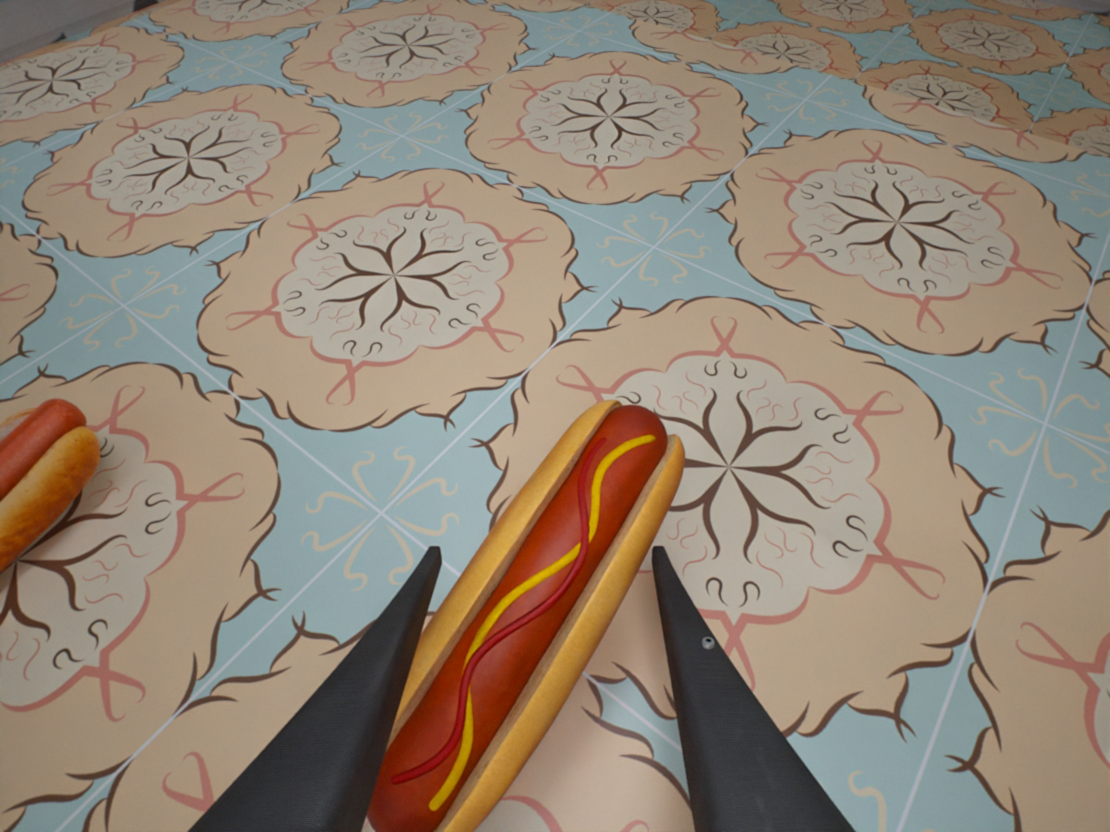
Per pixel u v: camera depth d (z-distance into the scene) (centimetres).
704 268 36.8
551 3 61.2
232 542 26.7
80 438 26.3
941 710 22.1
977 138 44.9
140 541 26.8
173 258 38.4
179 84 52.7
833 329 33.6
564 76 51.8
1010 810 20.2
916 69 51.8
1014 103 48.2
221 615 24.8
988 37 55.5
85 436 26.6
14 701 22.9
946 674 22.9
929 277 36.0
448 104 49.3
